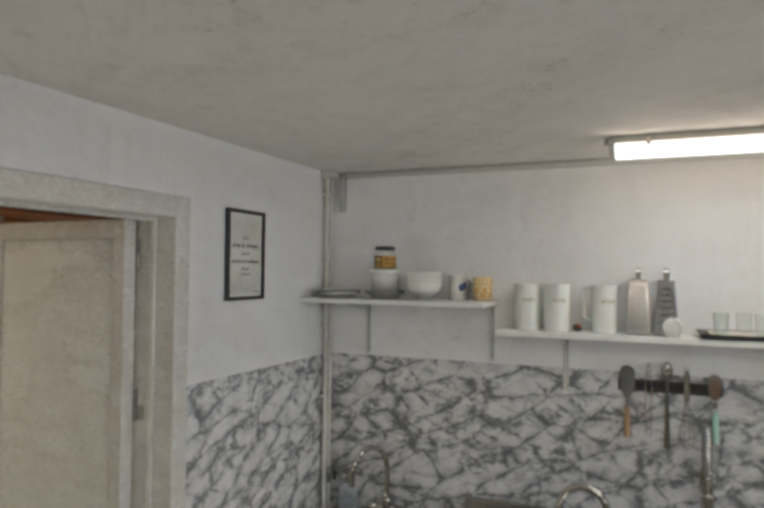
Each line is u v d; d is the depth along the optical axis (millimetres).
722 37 1191
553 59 1323
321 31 1181
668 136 1982
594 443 2450
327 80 1485
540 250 2550
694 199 2339
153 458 1986
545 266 2541
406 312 2766
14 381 2244
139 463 2007
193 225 2058
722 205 2303
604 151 2313
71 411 2098
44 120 1560
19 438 2222
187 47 1273
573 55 1297
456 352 2674
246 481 2317
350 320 2869
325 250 2823
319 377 2813
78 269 2100
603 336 2259
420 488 2717
